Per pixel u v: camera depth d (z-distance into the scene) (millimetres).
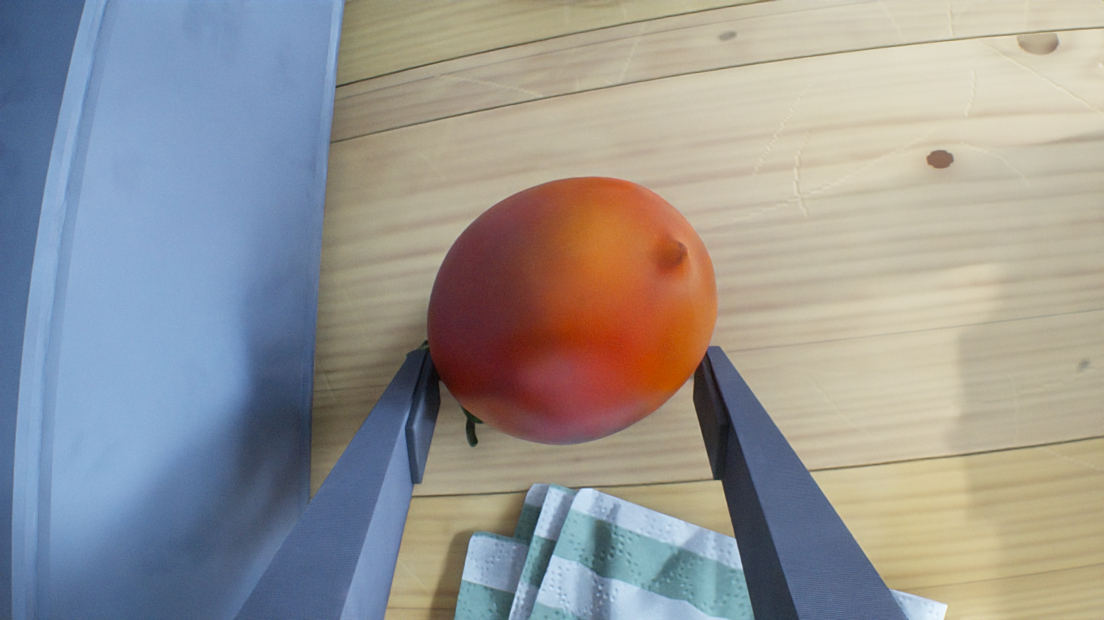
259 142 202
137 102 158
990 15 195
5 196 139
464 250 163
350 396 230
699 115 214
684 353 153
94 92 146
